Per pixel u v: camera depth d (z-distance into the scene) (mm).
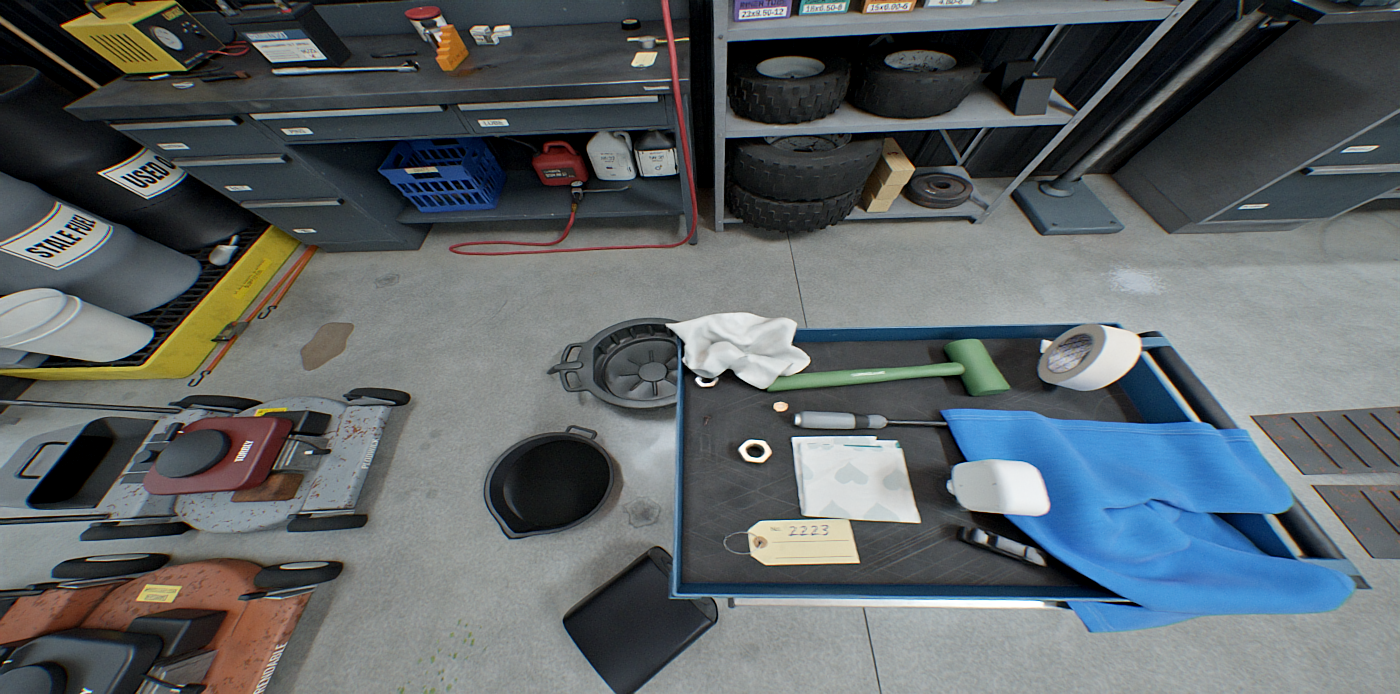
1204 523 464
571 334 1621
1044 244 1784
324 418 1260
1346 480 1180
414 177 1638
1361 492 1136
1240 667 958
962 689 958
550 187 1898
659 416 1398
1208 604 389
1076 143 1873
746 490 521
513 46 1296
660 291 1731
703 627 871
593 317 1666
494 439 1378
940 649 1003
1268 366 1398
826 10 1120
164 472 1044
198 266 1734
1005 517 488
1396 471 1139
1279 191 1498
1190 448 482
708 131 1826
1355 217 1790
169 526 1164
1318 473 1183
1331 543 430
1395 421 1193
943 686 963
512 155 1952
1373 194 1513
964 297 1635
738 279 1750
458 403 1465
